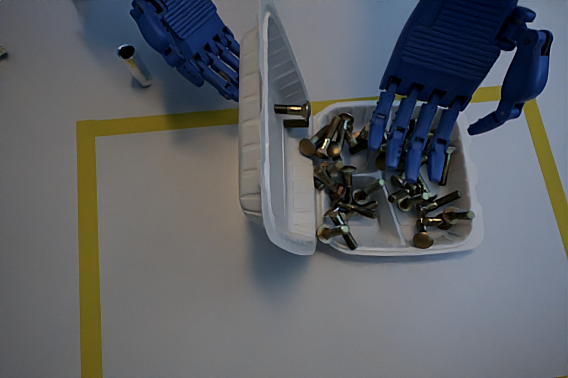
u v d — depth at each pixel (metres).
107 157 0.441
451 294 0.428
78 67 0.466
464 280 0.433
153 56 0.477
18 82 0.457
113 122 0.452
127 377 0.387
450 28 0.249
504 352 0.416
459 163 0.437
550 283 0.438
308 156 0.408
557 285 0.438
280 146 0.377
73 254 0.413
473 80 0.270
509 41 0.253
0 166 0.431
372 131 0.302
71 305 0.400
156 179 0.438
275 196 0.341
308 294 0.418
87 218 0.422
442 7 0.240
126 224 0.424
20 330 0.391
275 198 0.341
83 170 0.435
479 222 0.416
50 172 0.433
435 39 0.255
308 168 0.405
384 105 0.303
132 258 0.415
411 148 0.308
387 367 0.405
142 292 0.408
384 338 0.412
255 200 0.229
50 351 0.388
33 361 0.385
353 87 0.484
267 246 0.428
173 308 0.406
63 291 0.403
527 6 0.533
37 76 0.460
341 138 0.418
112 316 0.400
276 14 0.281
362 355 0.406
